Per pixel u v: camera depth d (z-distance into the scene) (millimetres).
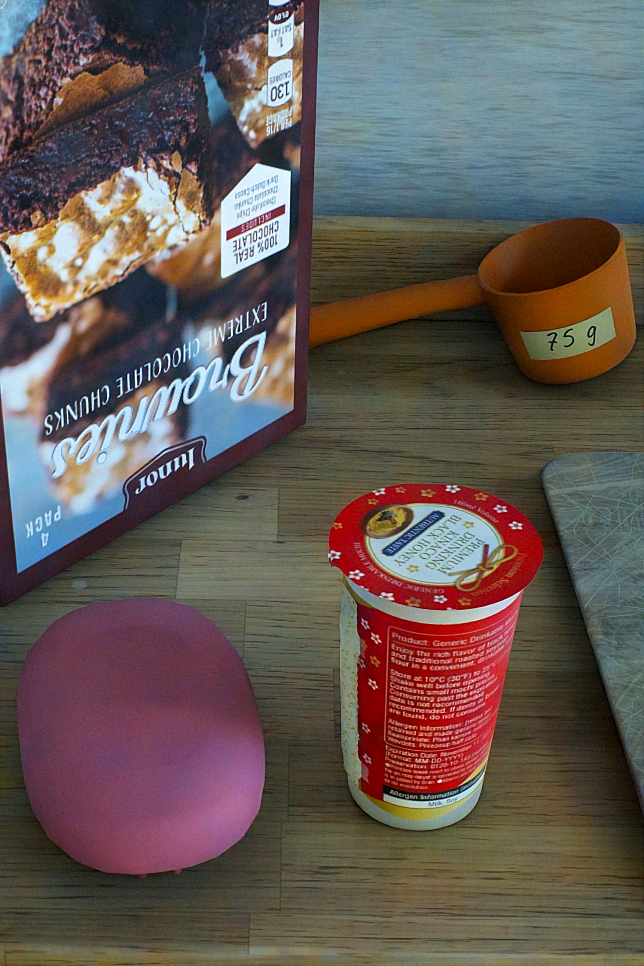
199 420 718
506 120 857
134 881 546
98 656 580
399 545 526
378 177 875
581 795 586
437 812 564
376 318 822
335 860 557
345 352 850
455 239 854
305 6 663
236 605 672
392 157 868
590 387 828
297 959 524
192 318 685
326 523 722
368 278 867
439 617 506
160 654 582
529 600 680
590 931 534
